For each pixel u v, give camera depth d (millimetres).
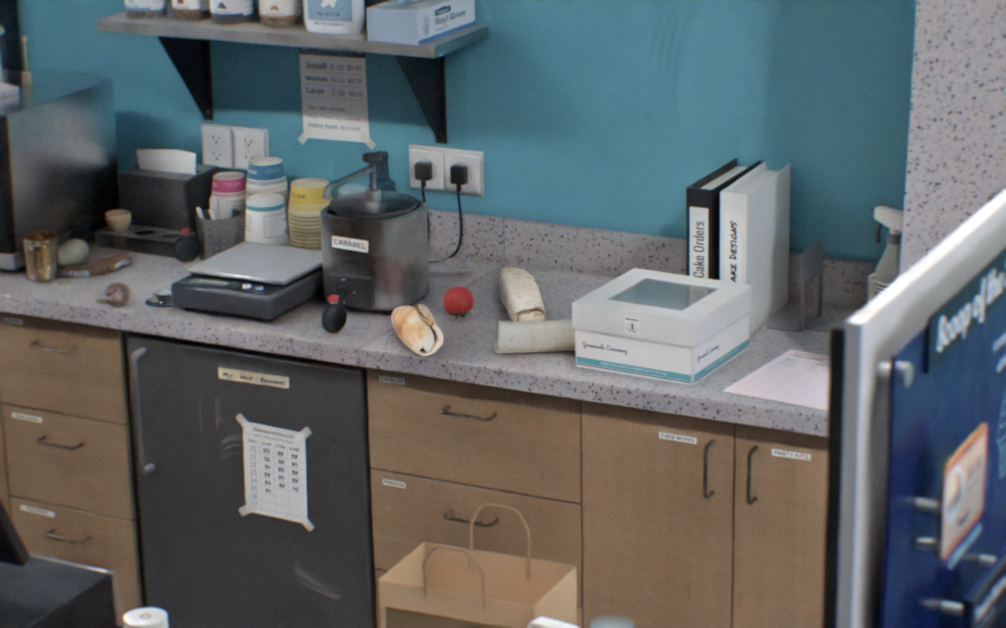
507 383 4812
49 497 5476
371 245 5089
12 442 5480
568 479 4839
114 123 5731
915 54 4305
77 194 5639
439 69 5431
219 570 5315
